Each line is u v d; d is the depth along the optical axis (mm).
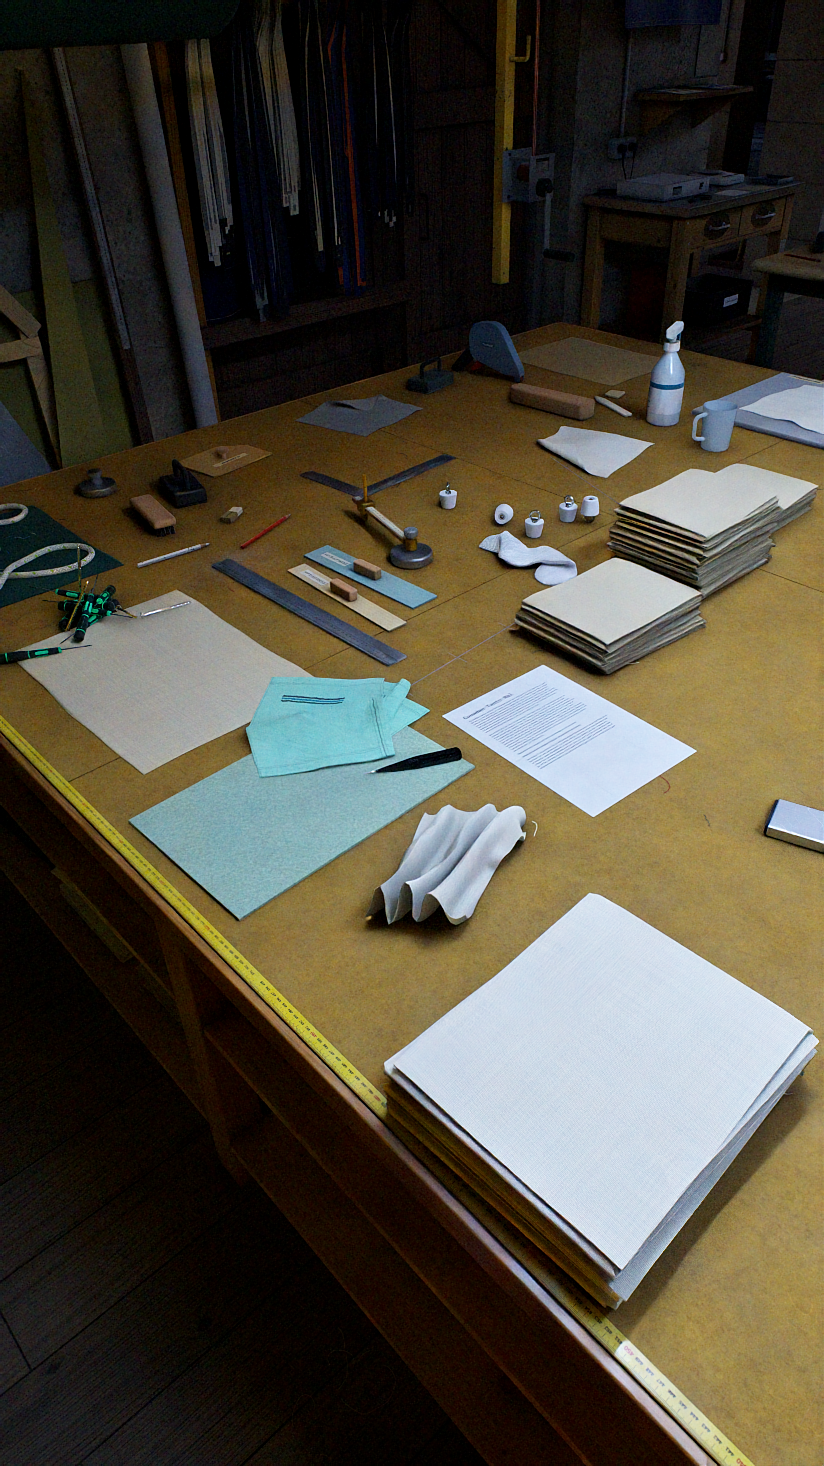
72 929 2038
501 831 1180
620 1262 741
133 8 2087
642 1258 773
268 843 1226
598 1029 905
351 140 3750
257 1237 1654
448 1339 1392
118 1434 1430
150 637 1645
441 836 1210
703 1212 843
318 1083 978
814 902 1126
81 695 1511
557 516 1987
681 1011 917
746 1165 876
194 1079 1743
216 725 1437
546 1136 828
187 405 3911
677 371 2310
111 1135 1812
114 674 1556
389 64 3667
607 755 1354
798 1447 705
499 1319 1123
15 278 3285
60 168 3230
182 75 3572
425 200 4524
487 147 4631
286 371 4417
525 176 2965
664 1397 732
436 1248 1189
